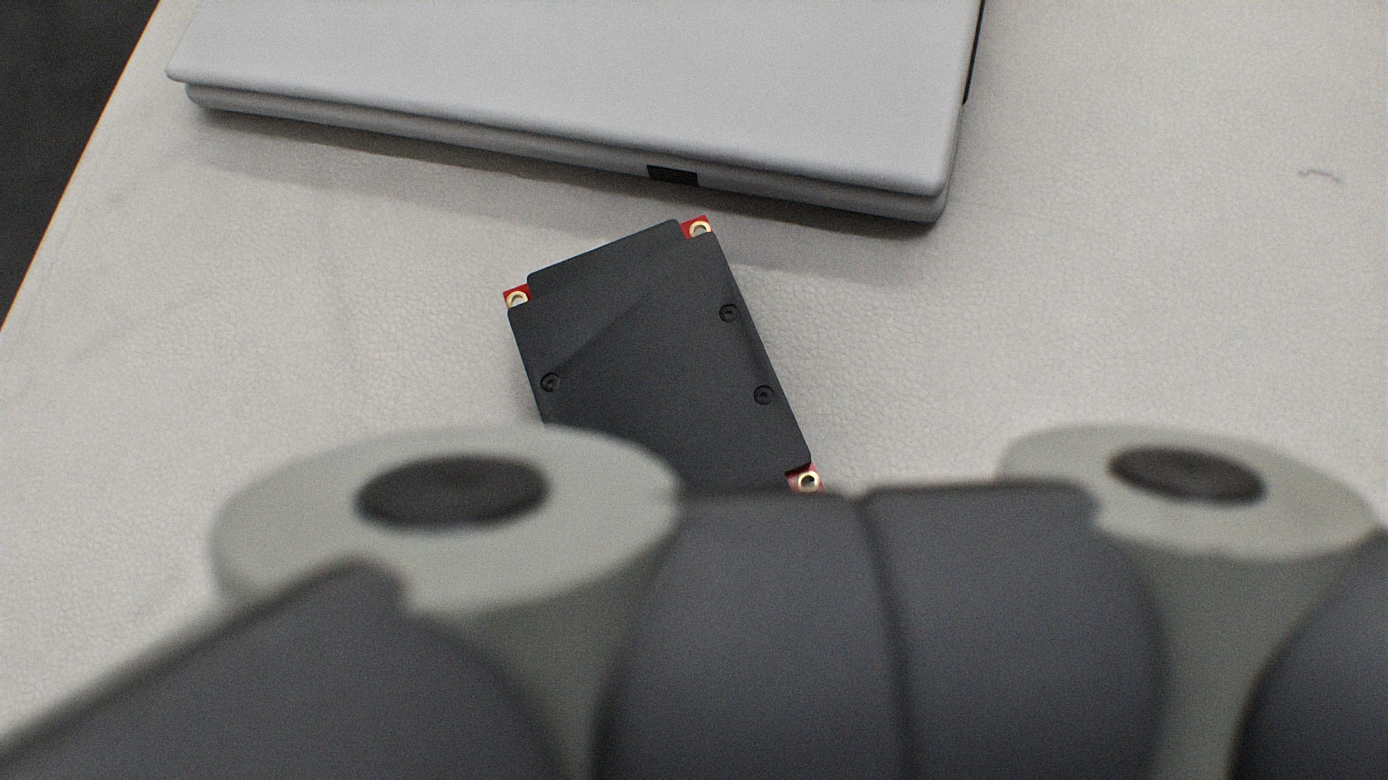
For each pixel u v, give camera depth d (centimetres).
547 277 22.0
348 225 25.2
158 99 27.5
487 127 24.4
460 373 23.4
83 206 26.5
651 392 20.8
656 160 23.6
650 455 20.3
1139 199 23.1
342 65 24.4
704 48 23.4
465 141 24.9
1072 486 5.1
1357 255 22.0
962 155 24.0
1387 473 20.2
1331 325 21.5
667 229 22.1
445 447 5.4
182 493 23.1
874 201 22.7
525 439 5.6
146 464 23.5
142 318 25.0
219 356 24.3
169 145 26.9
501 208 24.9
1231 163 23.2
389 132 25.4
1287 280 22.0
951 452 21.5
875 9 23.3
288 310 24.5
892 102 22.3
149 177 26.6
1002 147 24.0
